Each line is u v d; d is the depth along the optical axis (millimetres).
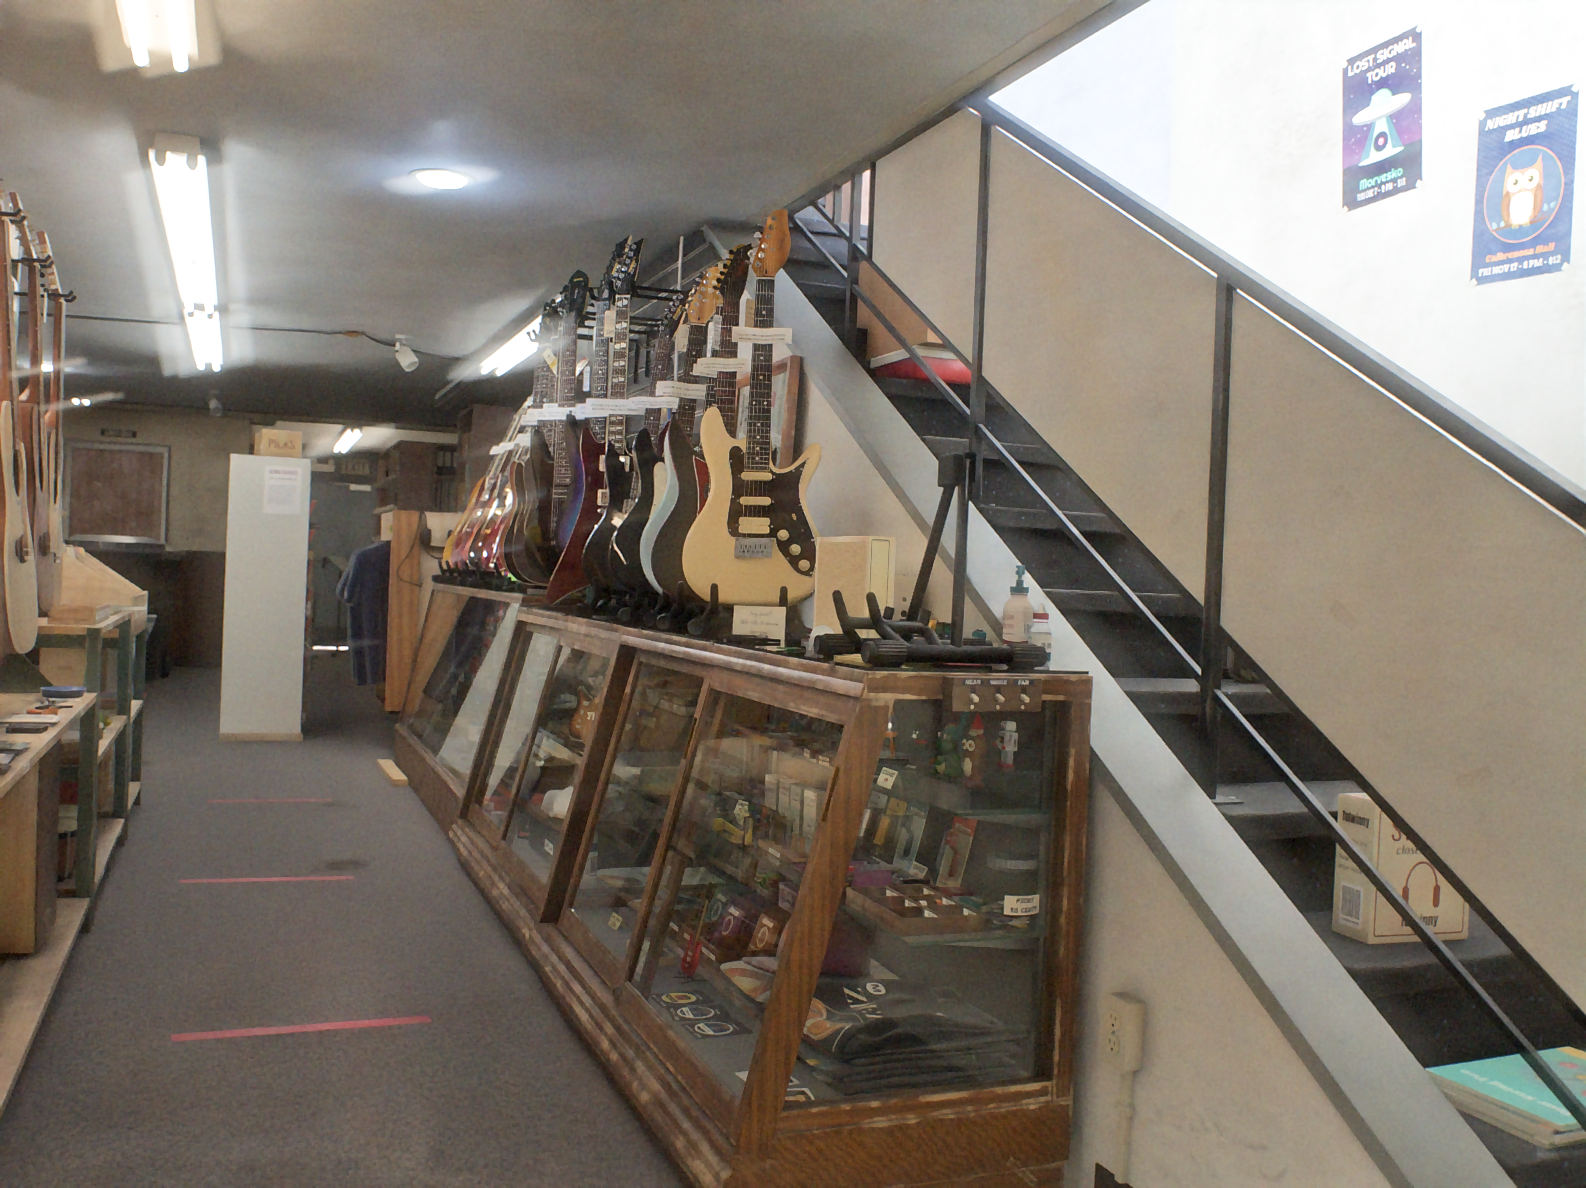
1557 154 3072
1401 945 2135
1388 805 1990
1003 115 3067
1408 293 3475
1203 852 2172
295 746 7813
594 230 4634
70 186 4276
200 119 3578
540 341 5129
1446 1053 2092
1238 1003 2007
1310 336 2153
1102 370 2711
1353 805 2184
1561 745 1731
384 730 8751
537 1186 2365
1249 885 2126
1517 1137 1819
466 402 9678
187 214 4395
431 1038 3090
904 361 3664
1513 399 3169
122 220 4703
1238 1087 1997
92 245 5104
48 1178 2282
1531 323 3128
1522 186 3159
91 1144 2428
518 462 5048
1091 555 2717
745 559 3088
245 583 7941
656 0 2736
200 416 12926
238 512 7919
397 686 7396
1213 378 2382
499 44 2998
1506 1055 2140
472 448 9237
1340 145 3710
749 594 3065
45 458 3128
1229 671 2888
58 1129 2482
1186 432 2461
